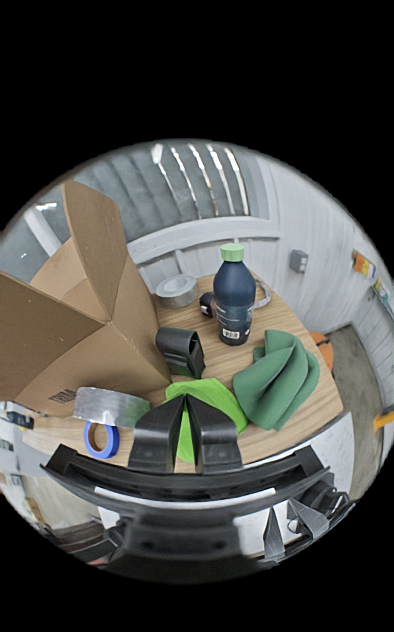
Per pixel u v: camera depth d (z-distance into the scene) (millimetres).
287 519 130
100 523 655
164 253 403
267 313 325
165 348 211
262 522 167
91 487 51
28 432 390
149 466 51
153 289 530
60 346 120
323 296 622
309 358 190
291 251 381
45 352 111
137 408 202
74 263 271
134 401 202
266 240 356
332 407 173
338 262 323
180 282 434
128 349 172
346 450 163
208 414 82
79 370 176
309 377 175
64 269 269
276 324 303
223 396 264
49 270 246
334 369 903
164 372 275
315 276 482
